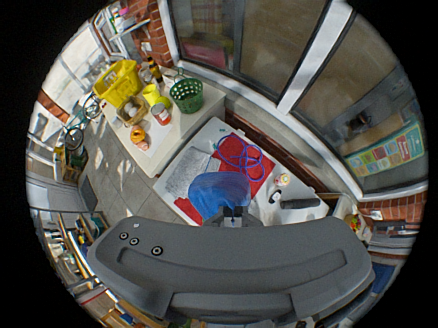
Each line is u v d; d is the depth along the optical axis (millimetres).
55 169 683
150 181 1402
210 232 80
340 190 557
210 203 149
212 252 63
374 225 382
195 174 554
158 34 394
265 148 880
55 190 562
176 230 80
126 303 359
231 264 54
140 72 641
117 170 1406
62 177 832
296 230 75
